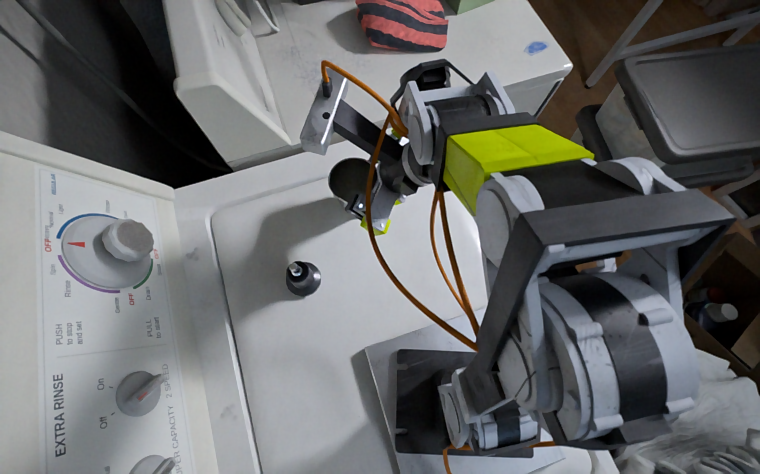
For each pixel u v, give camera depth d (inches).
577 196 6.26
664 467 19.55
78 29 32.57
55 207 16.16
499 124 9.45
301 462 17.72
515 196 6.02
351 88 26.18
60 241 15.71
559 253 5.14
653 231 5.17
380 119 25.24
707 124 30.93
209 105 18.77
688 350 5.80
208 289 20.77
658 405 5.76
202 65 18.38
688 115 31.24
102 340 15.46
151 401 15.87
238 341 19.77
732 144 29.77
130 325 16.83
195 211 22.54
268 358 19.44
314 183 23.45
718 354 42.66
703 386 22.29
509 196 6.03
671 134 30.45
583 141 39.09
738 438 20.74
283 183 23.42
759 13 70.47
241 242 21.81
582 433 5.93
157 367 17.09
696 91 32.25
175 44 18.74
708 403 21.34
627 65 32.69
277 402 18.66
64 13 31.11
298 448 17.93
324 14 28.87
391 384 18.47
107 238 16.06
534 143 8.30
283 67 26.74
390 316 20.42
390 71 26.86
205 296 20.62
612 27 80.14
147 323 17.62
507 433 12.08
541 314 6.06
